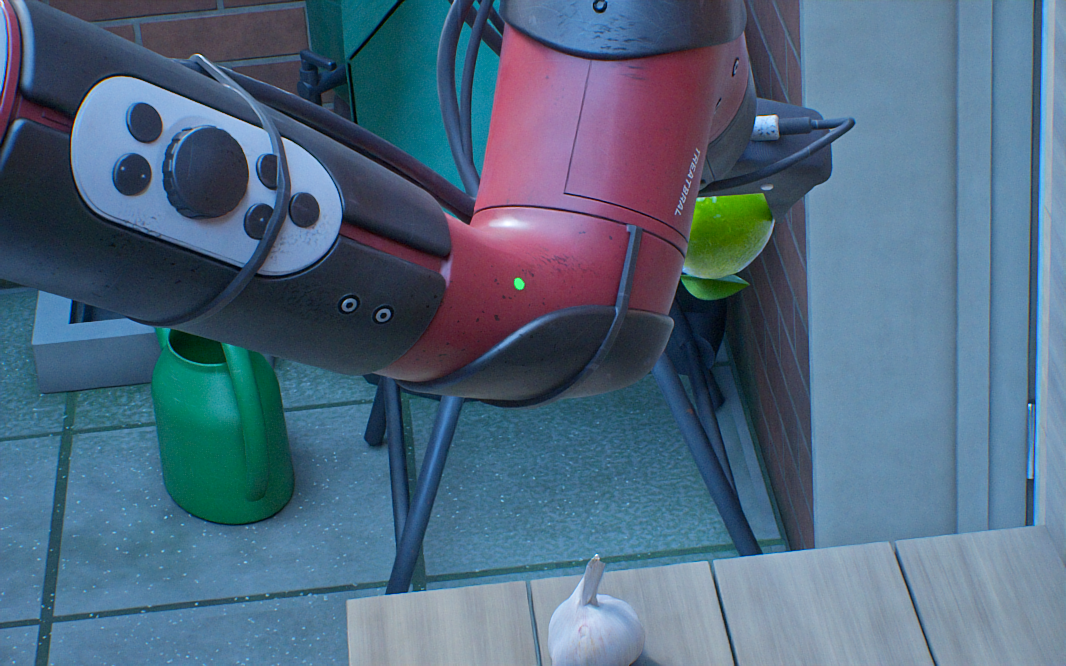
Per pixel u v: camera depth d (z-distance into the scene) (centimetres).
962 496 293.0
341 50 336.9
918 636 160.7
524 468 338.5
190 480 331.7
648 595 166.2
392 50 280.3
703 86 110.1
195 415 326.7
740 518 306.0
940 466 292.4
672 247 109.0
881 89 271.0
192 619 316.4
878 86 270.8
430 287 101.4
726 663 159.9
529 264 105.1
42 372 360.9
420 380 105.9
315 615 315.2
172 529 332.6
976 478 292.1
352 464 342.2
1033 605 162.5
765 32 294.7
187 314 98.4
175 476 334.2
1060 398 161.6
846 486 292.7
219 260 96.9
